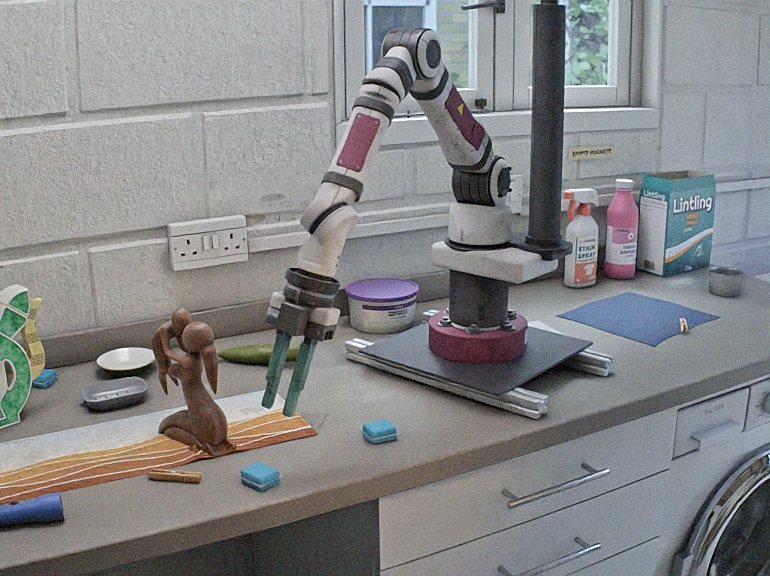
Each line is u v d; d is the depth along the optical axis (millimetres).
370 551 1239
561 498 1373
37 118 1392
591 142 2001
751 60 2214
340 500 1113
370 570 1251
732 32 2150
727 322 1702
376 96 1091
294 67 1595
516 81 1921
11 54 1336
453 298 1440
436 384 1405
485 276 1371
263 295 1690
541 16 1268
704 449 1525
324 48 1615
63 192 1443
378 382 1434
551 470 1343
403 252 1823
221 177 1585
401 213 1796
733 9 2138
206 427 1173
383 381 1438
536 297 1879
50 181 1427
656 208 1998
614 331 1656
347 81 1720
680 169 2174
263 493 1085
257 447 1207
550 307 1811
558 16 1264
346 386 1419
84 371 1483
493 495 1295
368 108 1086
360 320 1668
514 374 1363
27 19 1333
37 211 1429
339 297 1751
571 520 1401
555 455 1338
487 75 1879
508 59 1892
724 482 1630
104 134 1453
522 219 1959
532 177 1354
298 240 1675
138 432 1250
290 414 1084
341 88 1715
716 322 1703
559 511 1380
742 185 2289
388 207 1782
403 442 1223
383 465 1157
